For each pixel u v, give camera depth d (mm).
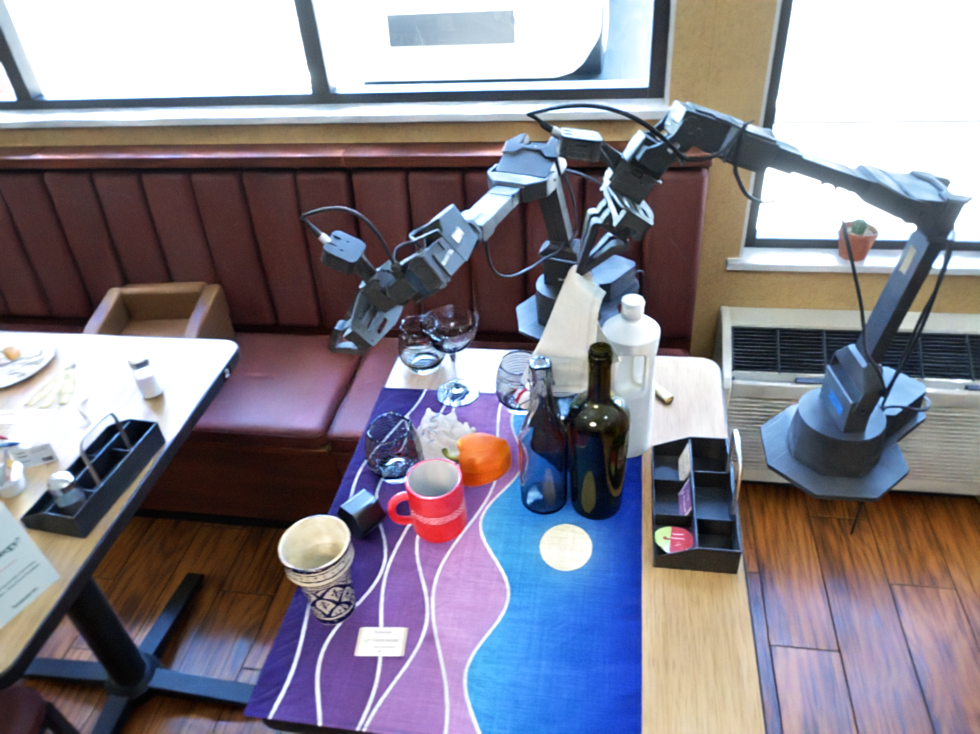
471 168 1778
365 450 1166
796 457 1156
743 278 1896
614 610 979
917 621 1744
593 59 4958
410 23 4476
